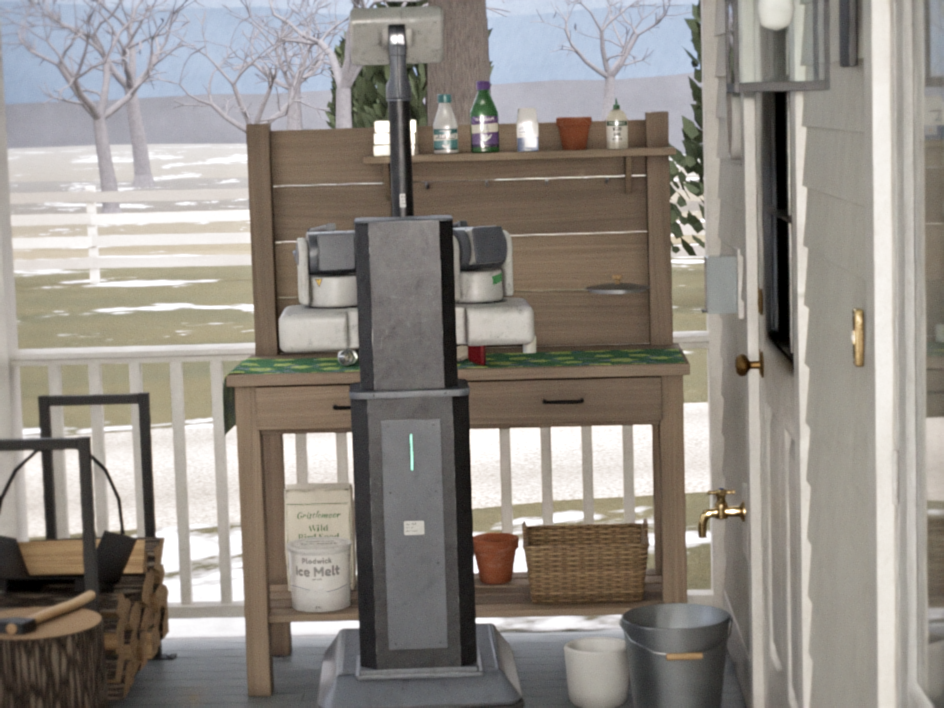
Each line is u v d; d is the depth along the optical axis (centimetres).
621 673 568.2
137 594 590.2
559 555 588.5
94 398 625.7
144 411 625.6
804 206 416.1
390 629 503.8
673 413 577.8
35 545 596.2
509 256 528.1
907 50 303.0
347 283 521.3
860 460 348.9
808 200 412.4
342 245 519.2
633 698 558.8
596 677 565.9
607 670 565.8
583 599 591.2
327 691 508.4
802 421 420.9
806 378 419.9
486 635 542.3
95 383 638.2
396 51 509.3
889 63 315.0
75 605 521.6
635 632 550.0
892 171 315.4
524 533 598.0
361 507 502.8
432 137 618.8
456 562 502.9
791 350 464.9
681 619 570.7
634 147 617.4
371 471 499.6
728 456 615.9
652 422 579.3
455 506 501.4
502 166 619.1
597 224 620.2
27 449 544.5
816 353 402.7
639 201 619.1
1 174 631.4
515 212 620.5
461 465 502.0
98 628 507.8
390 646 504.2
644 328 623.2
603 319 623.3
